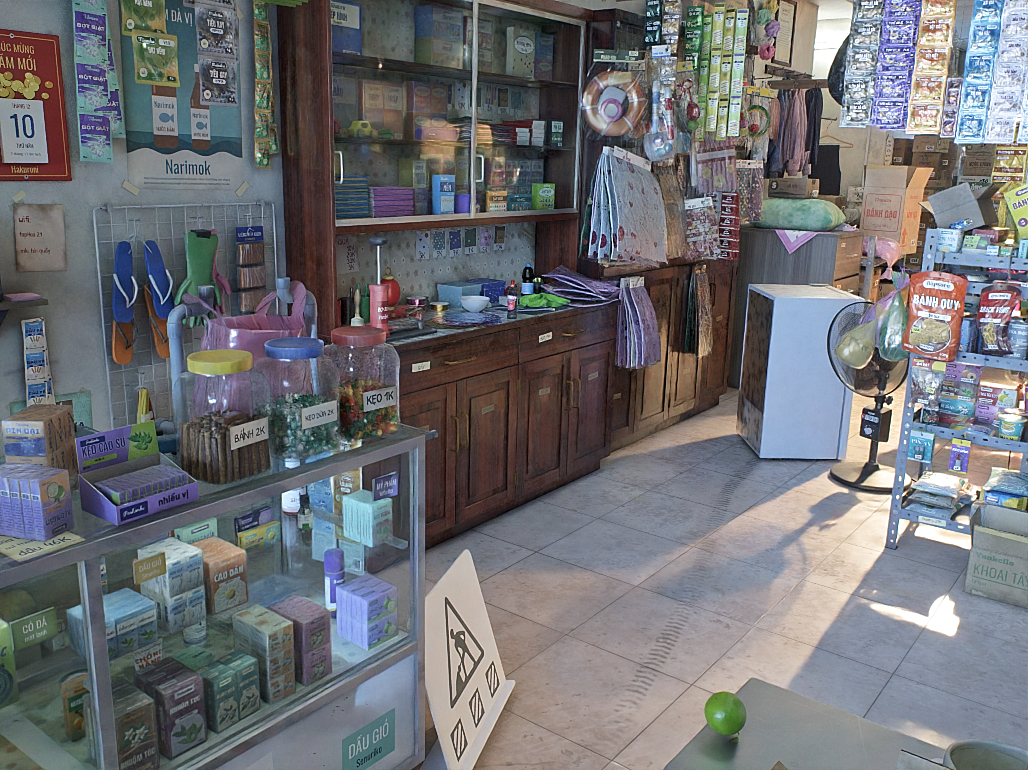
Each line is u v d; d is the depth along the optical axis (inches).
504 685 102.14
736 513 157.87
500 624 118.48
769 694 51.71
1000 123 119.23
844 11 279.97
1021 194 130.53
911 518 142.25
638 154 173.77
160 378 117.81
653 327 177.98
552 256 175.70
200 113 116.50
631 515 155.78
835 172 279.81
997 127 119.46
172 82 56.68
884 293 255.99
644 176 169.37
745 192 201.68
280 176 128.04
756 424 188.48
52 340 106.39
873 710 101.92
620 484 170.43
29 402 104.88
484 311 150.76
